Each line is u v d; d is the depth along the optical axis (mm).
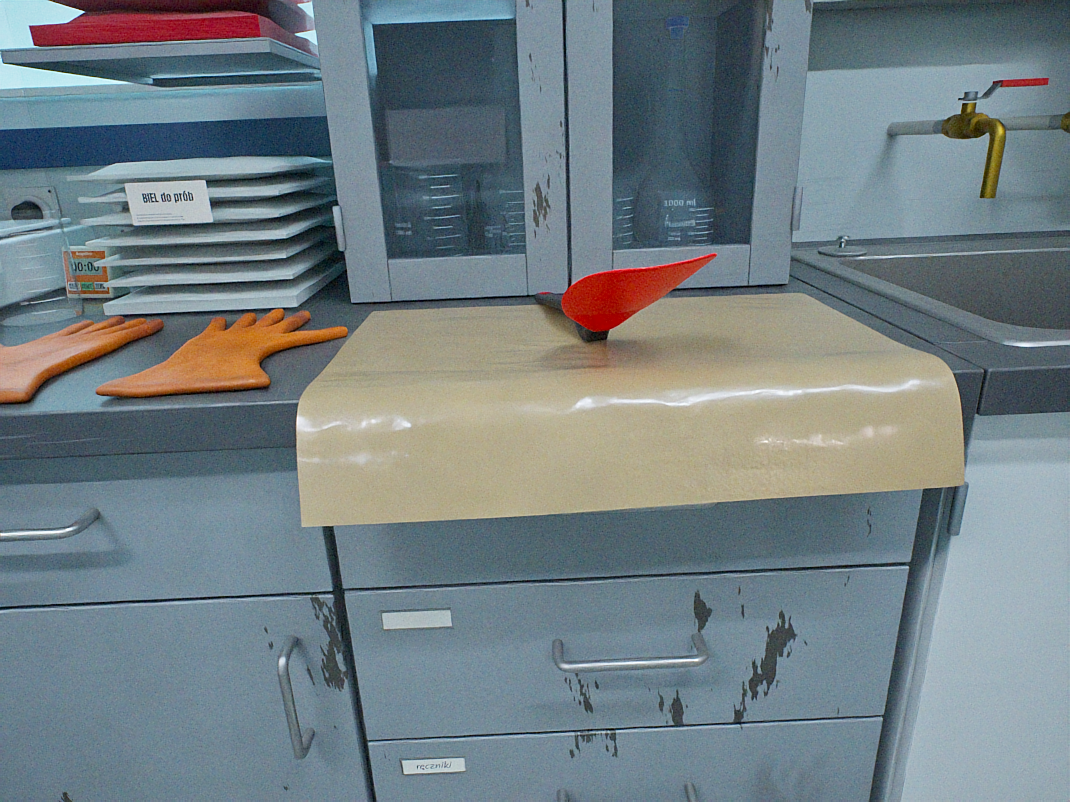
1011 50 1097
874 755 702
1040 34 1090
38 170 1126
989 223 1190
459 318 755
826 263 968
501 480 518
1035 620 649
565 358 602
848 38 1086
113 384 546
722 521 604
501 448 518
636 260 836
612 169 800
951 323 657
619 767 700
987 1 1050
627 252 832
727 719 681
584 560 615
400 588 625
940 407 523
